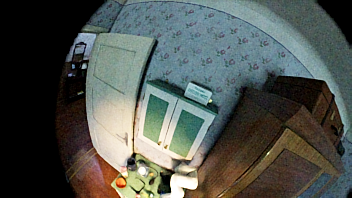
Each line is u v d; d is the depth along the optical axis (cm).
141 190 73.0
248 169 33.8
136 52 58.3
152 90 64.8
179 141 77.4
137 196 62.5
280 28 54.1
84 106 150.2
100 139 97.2
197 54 70.1
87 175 64.6
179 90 75.6
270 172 31.3
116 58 59.5
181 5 52.2
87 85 68.3
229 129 75.7
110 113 80.4
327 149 25.0
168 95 65.6
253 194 37.1
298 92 36.9
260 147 33.1
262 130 36.6
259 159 30.7
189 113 68.8
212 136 93.6
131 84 68.2
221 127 89.9
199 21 59.3
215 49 67.9
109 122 84.7
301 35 48.3
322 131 21.5
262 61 68.1
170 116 70.8
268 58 66.5
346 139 75.9
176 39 65.7
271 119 33.9
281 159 28.9
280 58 65.0
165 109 68.9
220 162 61.2
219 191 42.5
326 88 22.8
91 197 44.6
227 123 88.2
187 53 70.0
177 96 64.3
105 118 83.0
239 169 38.4
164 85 69.8
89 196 42.6
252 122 47.2
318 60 55.9
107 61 59.2
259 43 62.9
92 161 90.7
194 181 57.6
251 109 54.4
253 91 56.8
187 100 64.9
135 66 62.8
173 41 66.3
